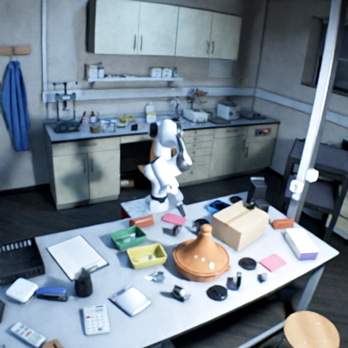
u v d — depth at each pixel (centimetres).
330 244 320.0
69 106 356.4
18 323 111.4
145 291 140.9
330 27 163.1
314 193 283.7
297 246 172.4
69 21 317.2
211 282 150.3
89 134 325.8
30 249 157.3
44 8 295.9
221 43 392.0
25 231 294.8
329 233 262.6
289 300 242.1
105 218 333.7
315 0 367.5
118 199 374.3
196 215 207.9
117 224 189.7
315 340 148.9
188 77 424.4
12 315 116.7
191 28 362.0
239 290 146.2
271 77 461.6
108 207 355.2
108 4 302.2
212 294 139.8
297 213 210.0
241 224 176.3
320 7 363.5
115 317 124.6
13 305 121.6
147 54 347.8
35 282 136.6
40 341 105.8
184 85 426.3
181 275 153.4
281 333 210.2
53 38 316.0
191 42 369.8
